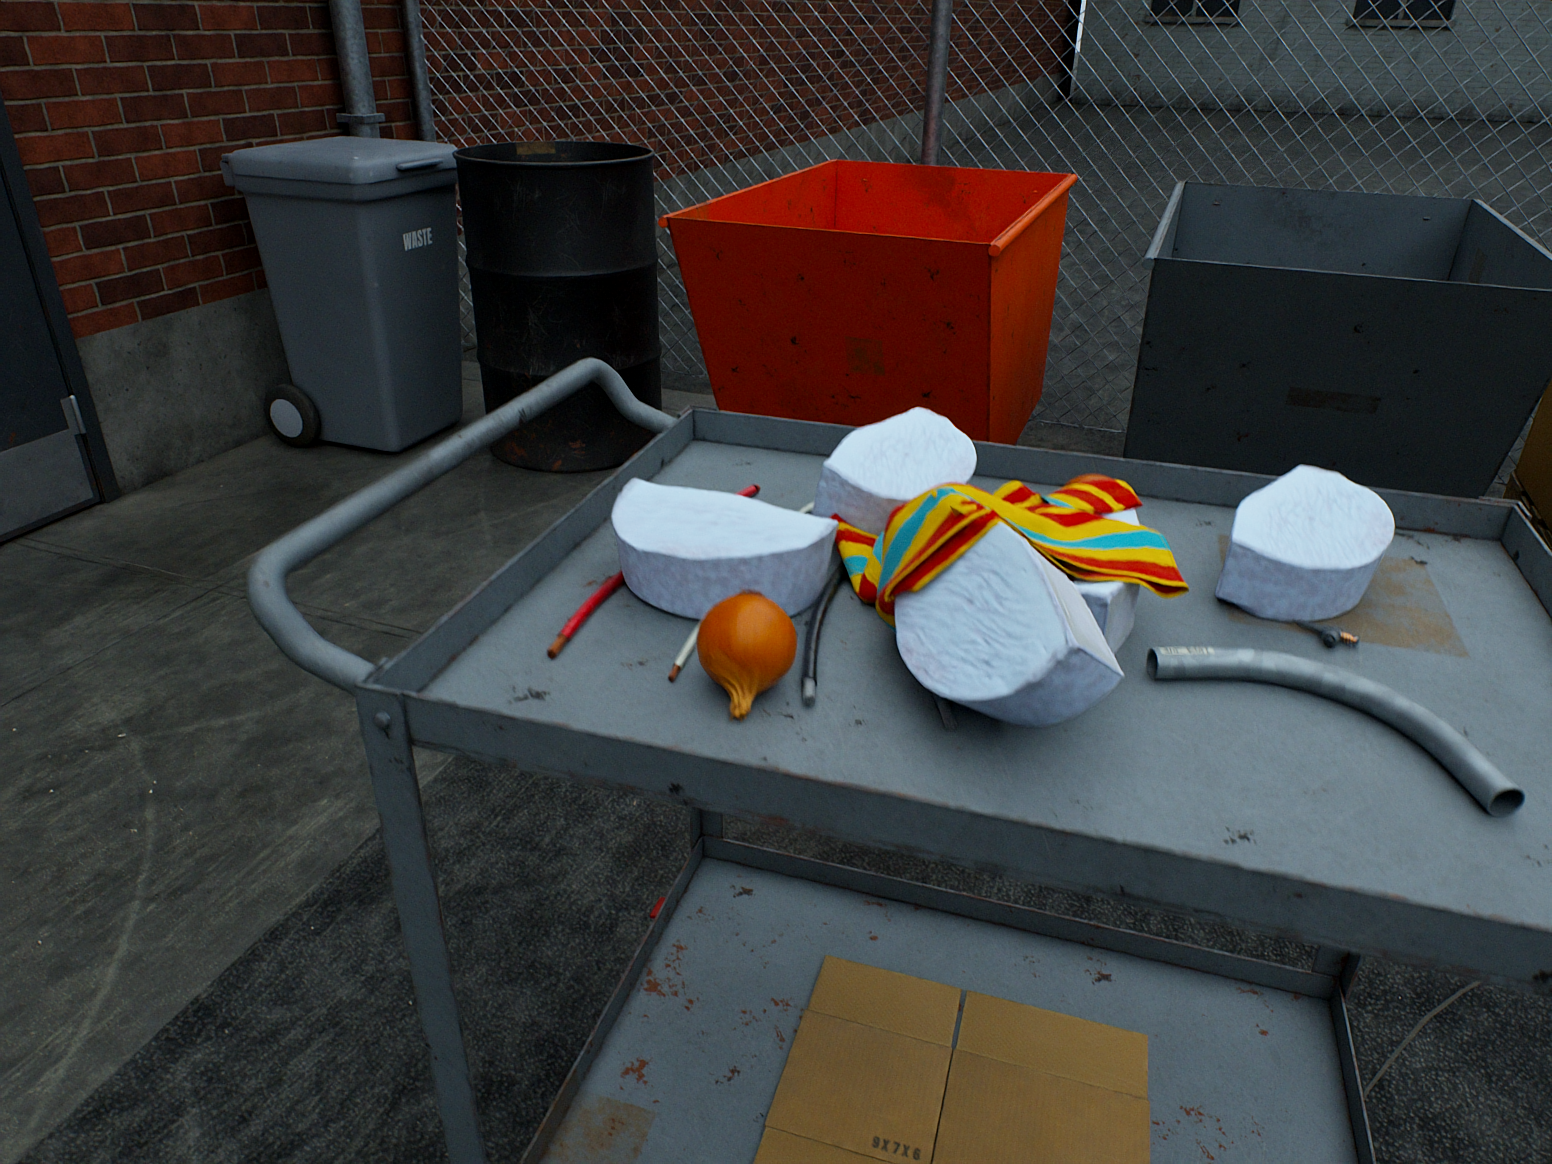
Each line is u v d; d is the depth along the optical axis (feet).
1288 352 6.651
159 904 5.435
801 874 4.873
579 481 10.405
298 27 10.825
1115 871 1.948
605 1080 3.948
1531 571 3.082
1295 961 5.215
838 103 26.200
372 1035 4.761
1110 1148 3.713
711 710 2.472
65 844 5.812
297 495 10.006
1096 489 3.028
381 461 10.787
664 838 5.925
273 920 5.351
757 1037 4.124
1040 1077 3.958
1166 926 5.404
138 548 8.983
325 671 2.407
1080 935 4.548
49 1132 4.330
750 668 2.410
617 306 10.043
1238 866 1.866
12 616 7.959
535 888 5.573
